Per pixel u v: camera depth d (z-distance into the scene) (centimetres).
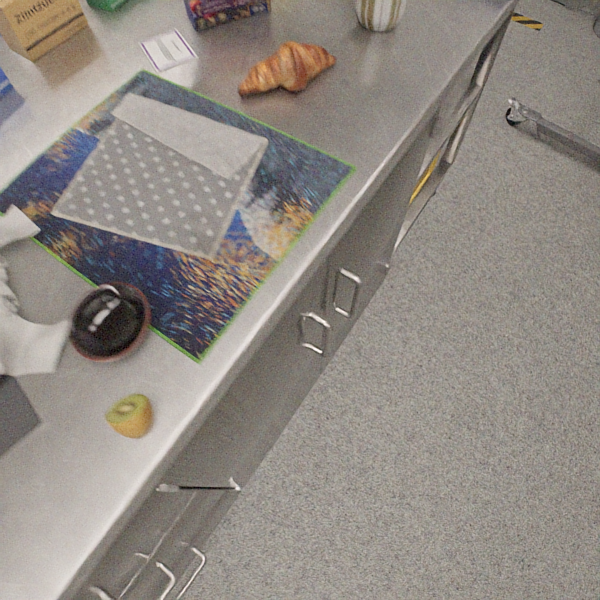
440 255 152.6
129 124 59.1
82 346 42.4
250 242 50.1
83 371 44.0
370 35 67.6
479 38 67.4
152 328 45.7
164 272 48.6
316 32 68.2
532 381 132.3
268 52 66.0
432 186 142.4
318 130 58.1
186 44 67.2
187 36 68.6
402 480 120.8
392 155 56.1
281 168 54.9
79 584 37.6
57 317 46.7
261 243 50.0
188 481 55.9
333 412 129.7
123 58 66.6
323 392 132.4
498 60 200.9
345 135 57.6
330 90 61.6
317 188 53.4
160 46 67.3
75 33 70.7
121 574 51.3
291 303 53.9
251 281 47.9
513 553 111.1
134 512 41.0
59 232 51.4
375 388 132.6
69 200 53.4
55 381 43.5
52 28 66.6
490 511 116.3
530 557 110.4
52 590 34.9
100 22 71.9
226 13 68.3
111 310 45.8
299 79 58.6
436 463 122.6
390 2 62.4
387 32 68.0
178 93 61.8
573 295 144.9
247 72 63.8
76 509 38.1
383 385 132.9
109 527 37.5
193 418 42.1
